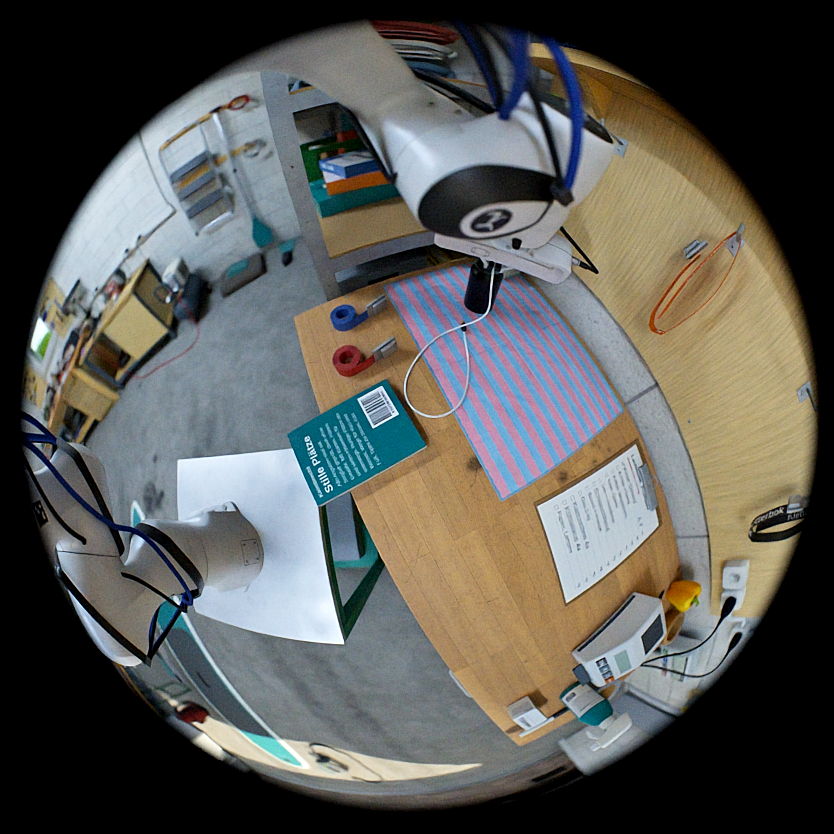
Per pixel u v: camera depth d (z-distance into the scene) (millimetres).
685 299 208
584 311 468
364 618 966
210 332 1548
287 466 411
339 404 413
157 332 1328
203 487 386
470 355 473
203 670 574
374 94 66
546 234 190
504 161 90
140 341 1225
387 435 397
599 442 419
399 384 451
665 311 259
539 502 380
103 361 1093
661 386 328
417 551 357
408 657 884
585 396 451
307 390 1371
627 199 201
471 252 310
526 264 292
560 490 386
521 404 441
